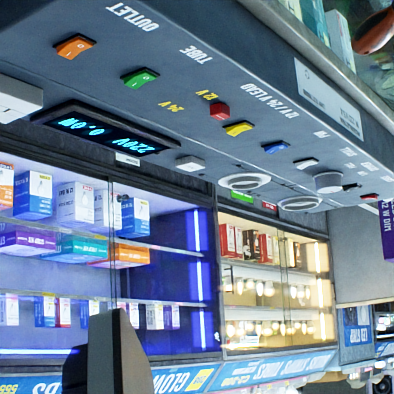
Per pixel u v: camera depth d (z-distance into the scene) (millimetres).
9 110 431
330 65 551
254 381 2869
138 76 420
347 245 3639
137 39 376
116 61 403
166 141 549
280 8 468
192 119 515
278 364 2970
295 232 3352
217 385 2590
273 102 487
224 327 2547
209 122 524
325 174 692
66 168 1979
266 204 3120
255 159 633
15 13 342
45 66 401
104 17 346
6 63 392
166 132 542
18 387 1658
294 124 539
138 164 2304
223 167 660
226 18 417
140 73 417
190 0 379
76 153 2010
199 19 384
